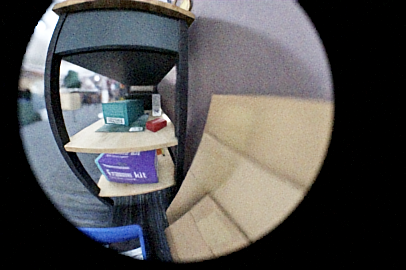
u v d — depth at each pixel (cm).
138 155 24.1
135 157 22.7
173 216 10.8
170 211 13.1
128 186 18.0
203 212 5.4
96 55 11.8
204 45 15.8
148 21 12.4
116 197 16.7
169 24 14.6
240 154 6.8
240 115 8.5
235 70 9.8
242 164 5.7
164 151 44.8
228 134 9.6
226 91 12.0
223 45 10.9
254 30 5.1
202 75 18.2
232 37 8.7
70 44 5.5
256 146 5.5
